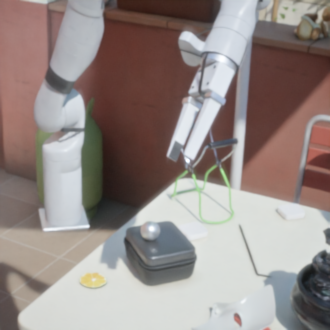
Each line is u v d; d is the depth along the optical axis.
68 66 1.607
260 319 1.481
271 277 1.664
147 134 3.375
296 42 2.868
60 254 3.145
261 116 3.066
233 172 2.649
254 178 3.186
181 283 1.632
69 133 1.774
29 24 3.441
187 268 1.620
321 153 2.351
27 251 3.155
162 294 1.590
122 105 3.385
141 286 1.616
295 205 1.958
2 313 2.741
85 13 1.517
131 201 3.557
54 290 1.588
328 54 2.809
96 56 3.359
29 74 3.547
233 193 2.045
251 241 1.809
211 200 2.002
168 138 3.327
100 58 3.352
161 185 3.437
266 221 1.904
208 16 3.082
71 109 1.717
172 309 1.541
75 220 1.839
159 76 3.235
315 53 2.834
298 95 2.952
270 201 2.008
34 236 3.273
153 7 3.190
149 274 1.593
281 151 3.078
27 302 2.814
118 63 3.314
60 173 1.770
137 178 3.490
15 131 3.723
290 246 1.792
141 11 3.230
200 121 1.242
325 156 2.347
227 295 1.595
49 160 1.763
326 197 3.050
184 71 3.166
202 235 1.810
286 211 1.925
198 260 1.722
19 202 3.562
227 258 1.734
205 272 1.676
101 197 3.640
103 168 3.568
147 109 3.327
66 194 1.795
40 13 3.388
